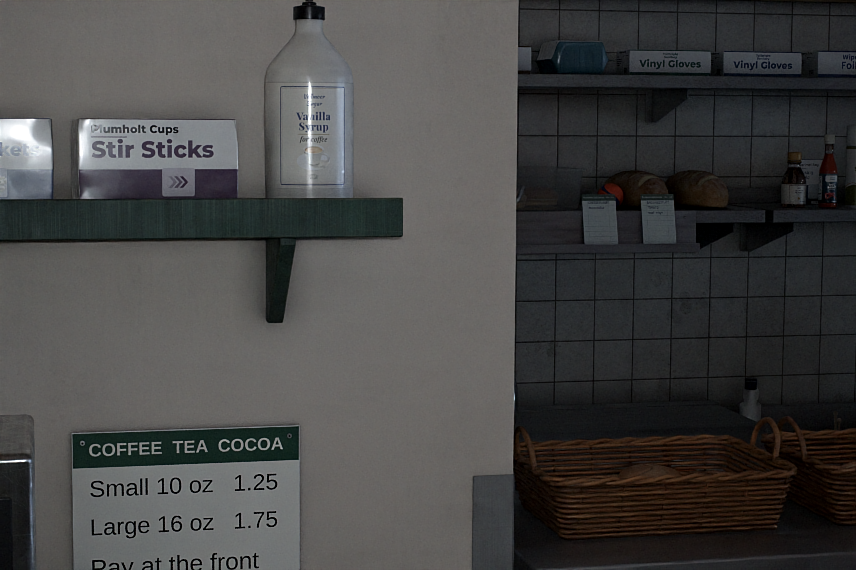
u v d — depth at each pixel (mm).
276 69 1823
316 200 1792
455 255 1996
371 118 1958
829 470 2222
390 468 2004
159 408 1937
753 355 4583
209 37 1908
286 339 1961
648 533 2178
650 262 4491
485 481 2030
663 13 4431
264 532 1972
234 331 1947
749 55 4289
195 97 1911
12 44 1861
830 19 4536
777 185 4549
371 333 1983
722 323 4553
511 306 2017
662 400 4537
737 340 4568
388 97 1960
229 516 1961
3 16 1856
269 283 1912
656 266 4496
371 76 1953
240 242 1938
